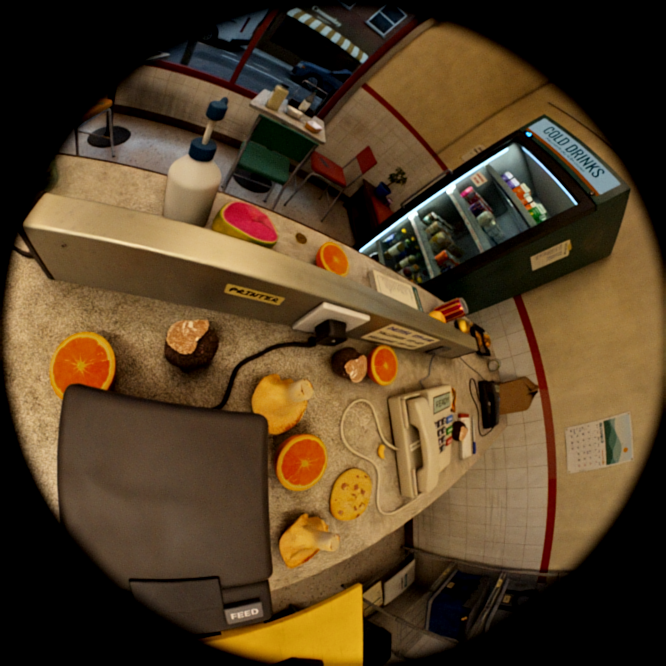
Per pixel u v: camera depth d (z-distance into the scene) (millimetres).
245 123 1405
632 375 526
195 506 92
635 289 531
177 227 164
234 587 85
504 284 1051
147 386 188
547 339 1007
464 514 1150
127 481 73
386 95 1247
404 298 574
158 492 82
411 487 350
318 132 1212
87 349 131
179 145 1214
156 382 196
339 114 1445
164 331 218
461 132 1510
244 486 116
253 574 90
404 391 475
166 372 207
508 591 526
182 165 179
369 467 346
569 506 623
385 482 357
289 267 240
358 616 220
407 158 1914
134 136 923
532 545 687
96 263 133
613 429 561
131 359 183
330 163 1679
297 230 419
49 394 104
